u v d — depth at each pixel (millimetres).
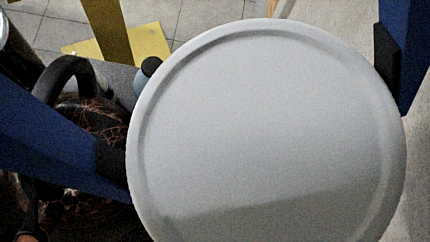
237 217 86
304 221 83
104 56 1192
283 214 84
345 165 84
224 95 94
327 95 89
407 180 243
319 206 83
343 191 83
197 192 89
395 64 79
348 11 410
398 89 88
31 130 75
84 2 906
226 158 90
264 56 94
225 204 87
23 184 313
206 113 93
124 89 549
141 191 90
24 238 340
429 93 236
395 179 80
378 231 79
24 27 1523
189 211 88
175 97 96
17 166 78
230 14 1681
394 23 73
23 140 71
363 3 371
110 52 1183
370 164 83
